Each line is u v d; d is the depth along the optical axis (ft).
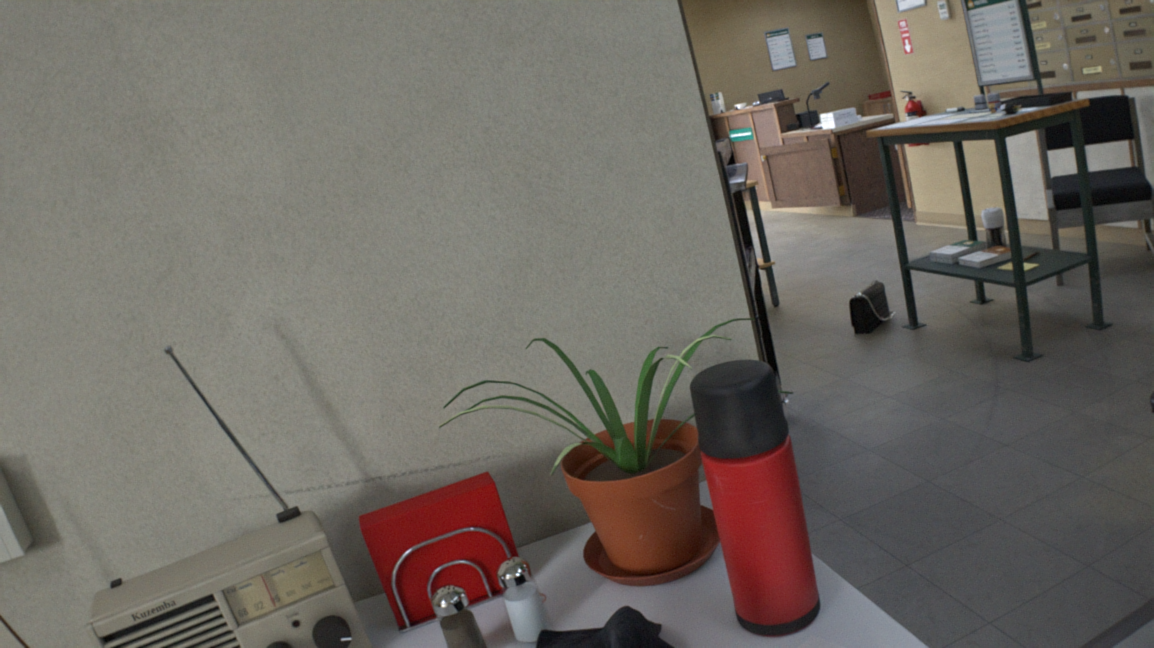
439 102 2.813
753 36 28.116
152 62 2.535
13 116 2.434
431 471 3.038
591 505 2.616
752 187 13.967
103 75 2.498
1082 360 8.783
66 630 2.767
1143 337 8.853
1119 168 11.674
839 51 29.074
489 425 3.065
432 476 3.042
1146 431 6.852
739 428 2.028
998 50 9.880
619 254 3.080
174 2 2.518
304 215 2.762
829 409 9.515
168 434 2.762
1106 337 9.194
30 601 2.712
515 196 2.941
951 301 12.203
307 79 2.683
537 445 3.128
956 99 15.671
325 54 2.684
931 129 9.616
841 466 8.055
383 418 2.956
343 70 2.709
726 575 2.559
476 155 2.879
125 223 2.605
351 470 2.958
